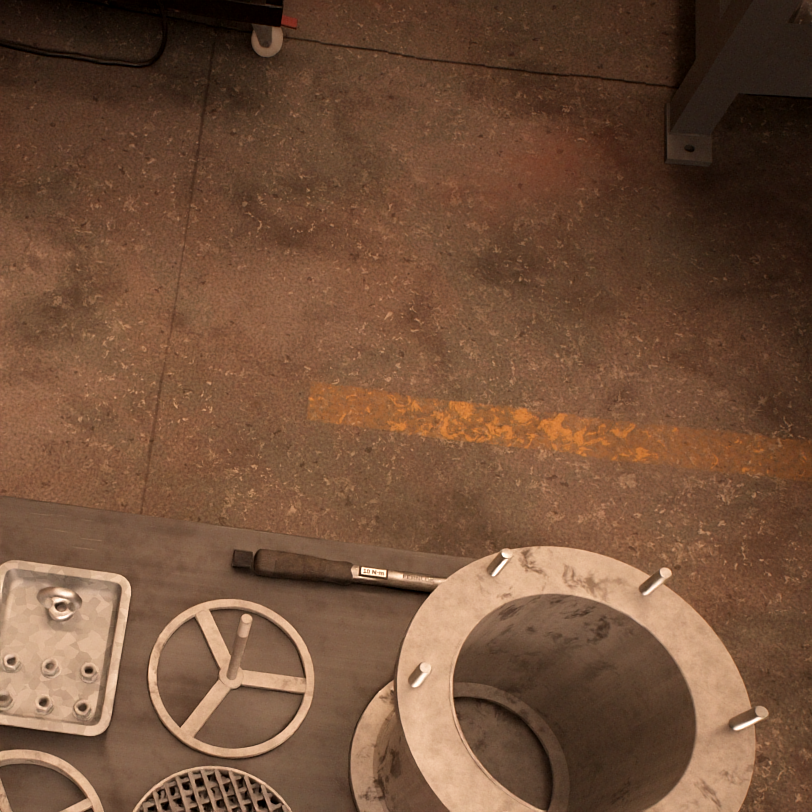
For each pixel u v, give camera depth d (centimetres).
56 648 108.2
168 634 109.2
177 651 109.3
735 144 227.5
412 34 235.9
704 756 79.5
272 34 225.4
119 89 225.1
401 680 80.5
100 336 200.5
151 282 206.3
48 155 217.0
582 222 218.0
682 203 221.0
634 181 222.7
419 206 217.6
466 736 106.4
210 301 205.4
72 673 107.2
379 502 189.8
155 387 196.8
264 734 106.3
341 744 106.4
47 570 108.8
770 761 174.5
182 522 115.5
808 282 214.2
